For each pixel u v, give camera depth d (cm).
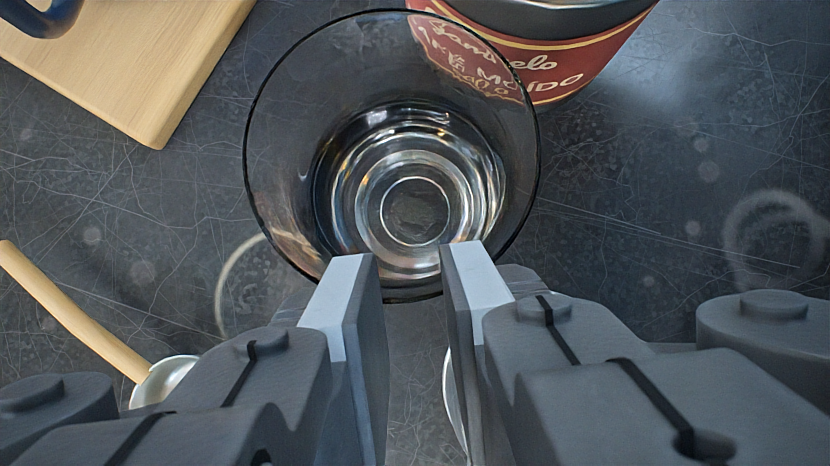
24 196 29.3
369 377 6.8
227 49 29.6
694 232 28.4
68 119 29.5
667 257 28.3
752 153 28.6
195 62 27.8
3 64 29.8
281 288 28.7
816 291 28.0
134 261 28.9
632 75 29.0
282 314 8.1
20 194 29.3
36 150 29.5
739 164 28.6
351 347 6.2
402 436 28.0
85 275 29.0
